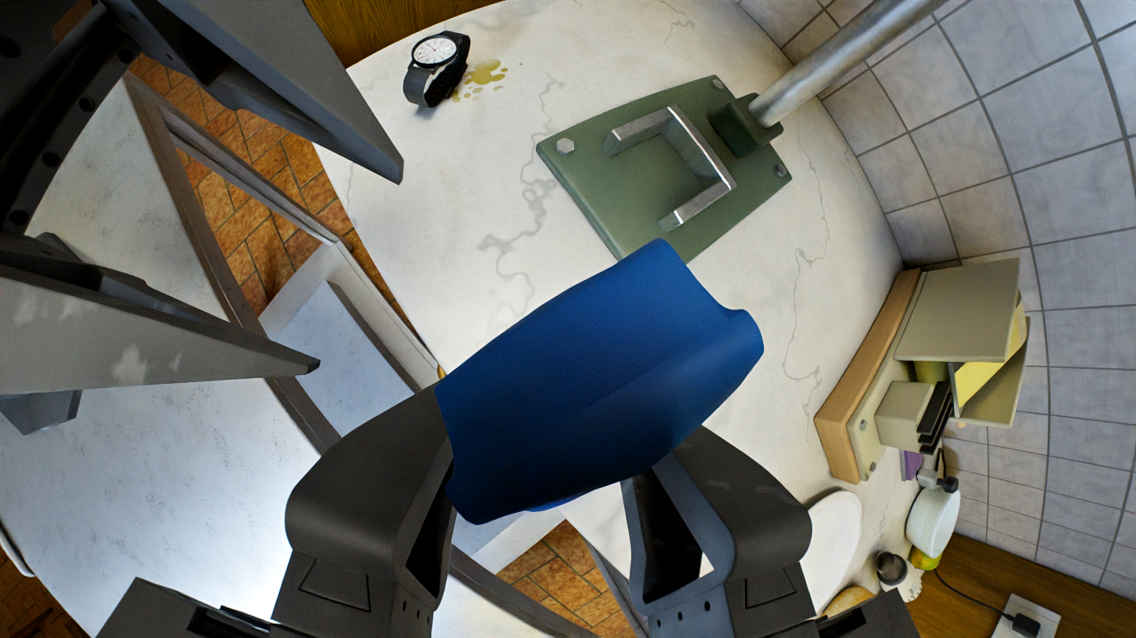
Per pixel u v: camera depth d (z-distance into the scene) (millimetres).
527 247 264
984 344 182
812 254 330
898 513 384
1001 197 202
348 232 1042
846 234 351
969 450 369
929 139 252
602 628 1164
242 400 185
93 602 113
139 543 140
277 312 842
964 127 204
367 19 364
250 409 187
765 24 341
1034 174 159
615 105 286
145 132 157
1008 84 142
